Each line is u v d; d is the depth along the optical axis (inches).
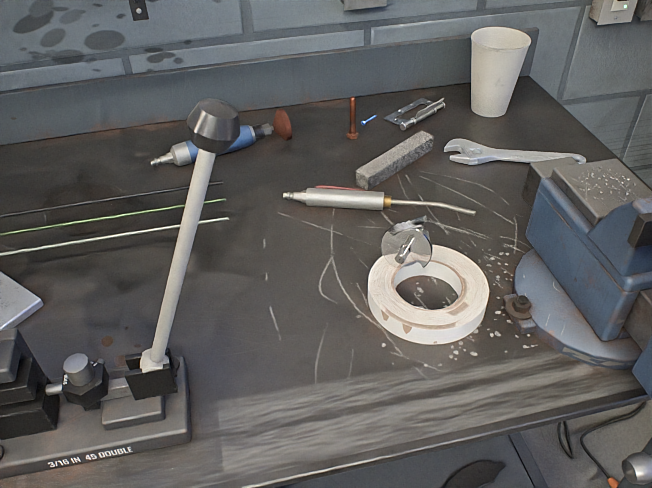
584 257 22.61
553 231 24.57
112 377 21.60
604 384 22.40
